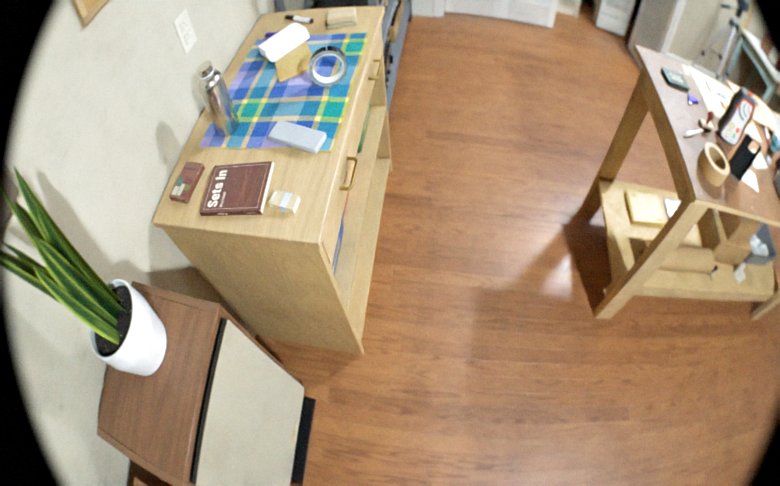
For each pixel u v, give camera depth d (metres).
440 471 1.266
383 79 1.456
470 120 2.070
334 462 1.290
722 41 1.982
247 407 0.762
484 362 1.458
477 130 2.033
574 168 1.900
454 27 2.543
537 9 2.459
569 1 2.615
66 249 0.386
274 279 1.010
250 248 0.881
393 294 1.609
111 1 0.533
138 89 0.717
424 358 1.477
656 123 1.017
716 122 0.904
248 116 0.974
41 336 0.441
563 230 1.724
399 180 1.886
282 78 1.032
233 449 0.683
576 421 1.312
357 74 1.031
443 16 2.624
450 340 1.508
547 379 1.406
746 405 1.181
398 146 1.991
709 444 1.145
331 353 1.496
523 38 2.484
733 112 0.771
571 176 1.874
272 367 0.910
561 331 1.496
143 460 0.517
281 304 1.164
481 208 1.794
